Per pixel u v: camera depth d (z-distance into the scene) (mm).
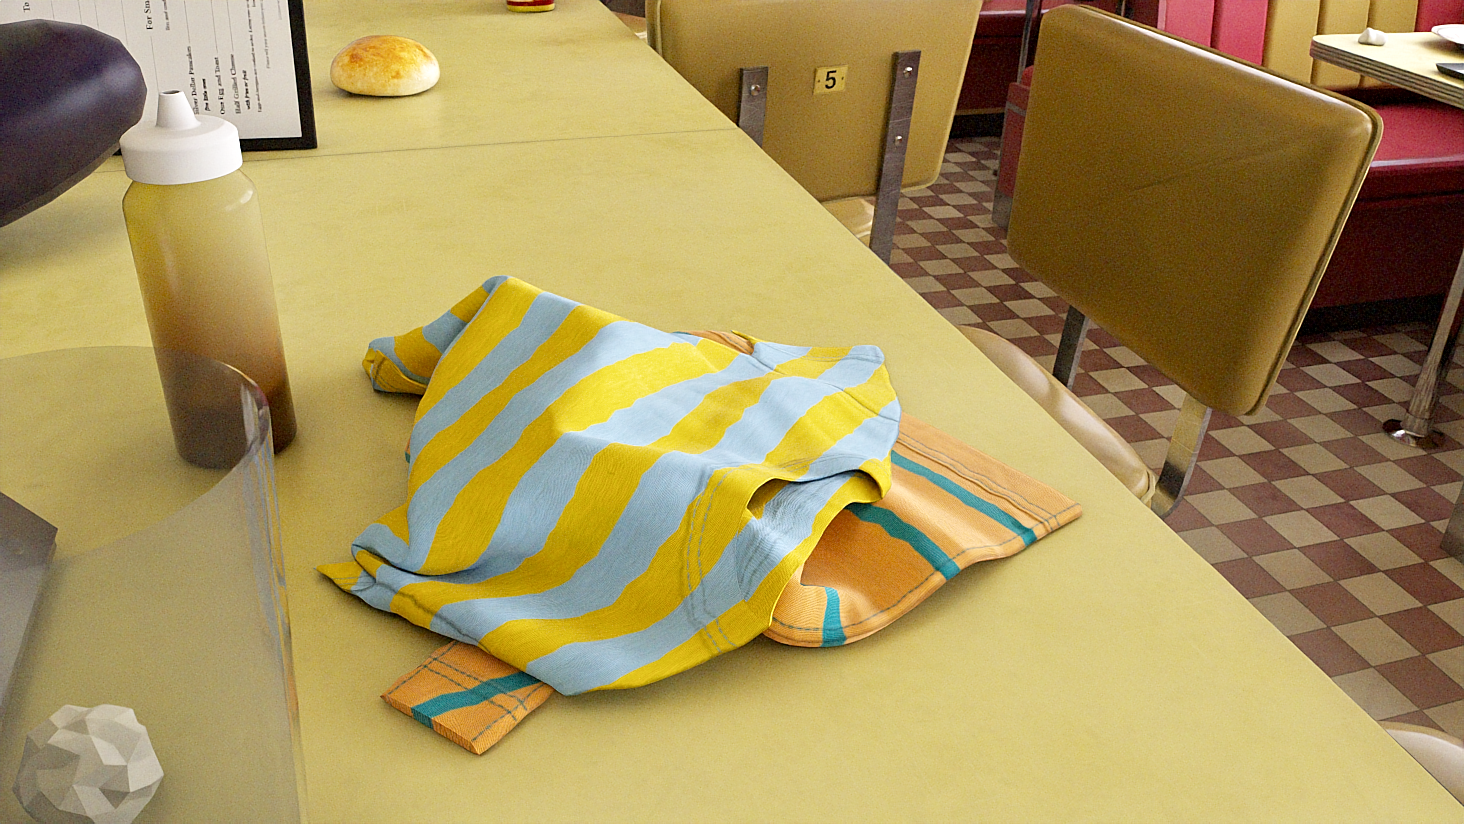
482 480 417
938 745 364
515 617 388
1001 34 4069
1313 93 910
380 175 831
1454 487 2282
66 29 681
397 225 745
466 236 731
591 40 1229
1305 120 890
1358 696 1758
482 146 896
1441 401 2597
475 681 376
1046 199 1218
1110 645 406
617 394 466
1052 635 411
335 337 603
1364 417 2524
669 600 404
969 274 3170
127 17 832
